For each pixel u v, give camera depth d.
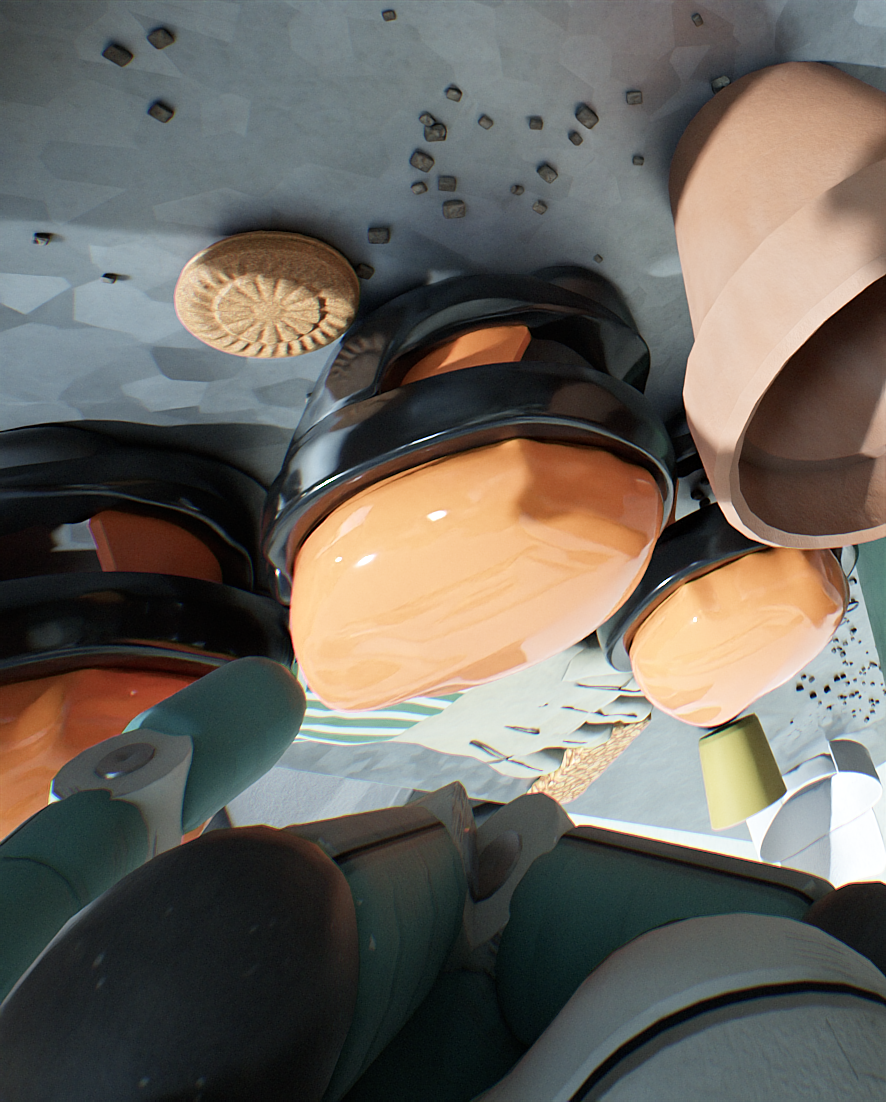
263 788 0.767
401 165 0.208
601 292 0.257
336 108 0.191
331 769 0.401
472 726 0.367
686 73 0.227
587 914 0.074
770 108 0.206
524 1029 0.073
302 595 0.181
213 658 0.201
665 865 0.076
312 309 0.209
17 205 0.175
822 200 0.151
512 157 0.220
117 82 0.168
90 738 0.177
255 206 0.198
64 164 0.174
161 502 0.218
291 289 0.203
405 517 0.179
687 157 0.224
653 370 0.307
